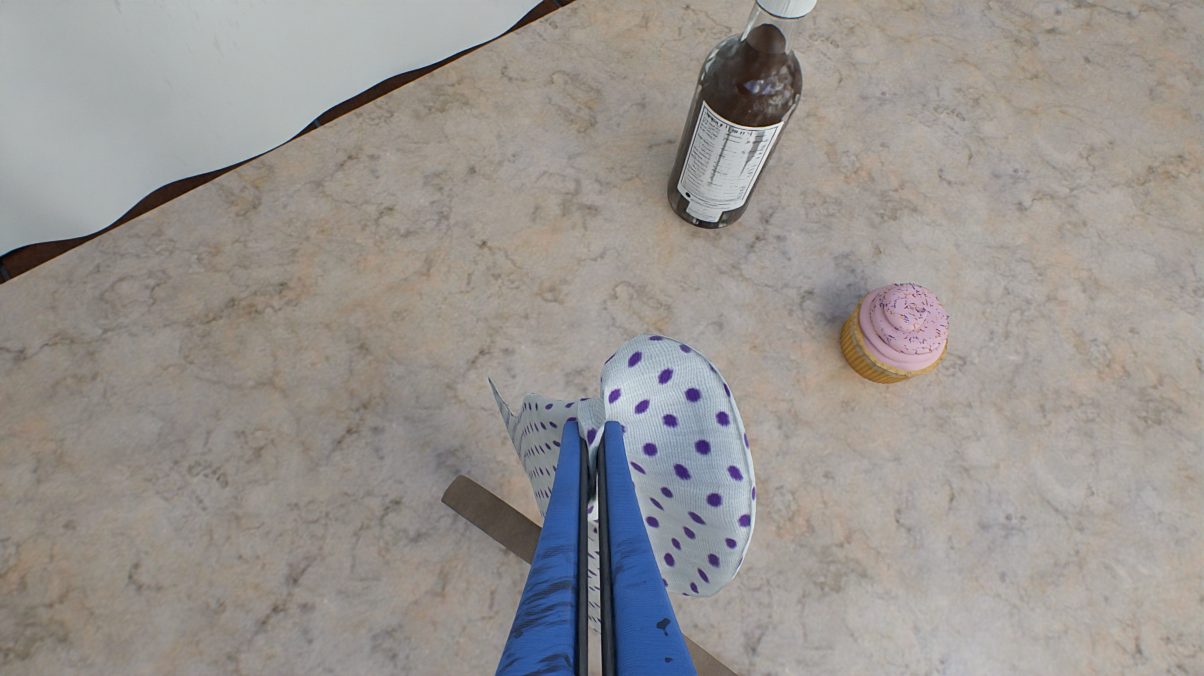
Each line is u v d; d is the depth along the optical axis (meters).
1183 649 0.391
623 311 0.448
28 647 0.350
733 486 0.128
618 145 0.500
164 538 0.375
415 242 0.457
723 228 0.479
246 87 0.426
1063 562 0.405
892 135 0.523
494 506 0.341
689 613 0.379
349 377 0.418
